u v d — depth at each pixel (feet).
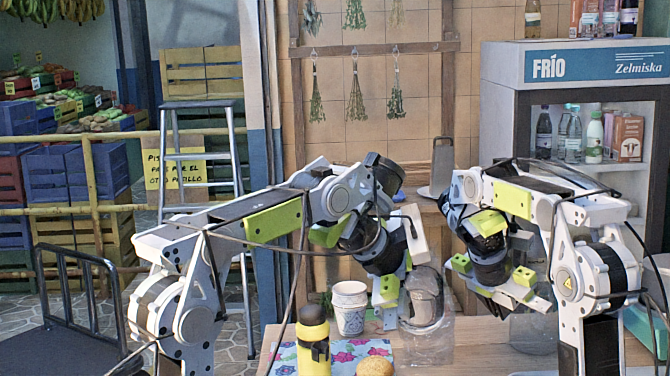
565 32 9.961
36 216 12.908
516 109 8.124
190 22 30.104
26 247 13.044
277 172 9.880
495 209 3.184
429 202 8.455
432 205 8.345
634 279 2.453
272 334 4.925
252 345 10.326
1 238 13.002
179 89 12.384
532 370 4.277
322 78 10.052
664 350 4.273
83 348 8.801
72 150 13.054
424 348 4.623
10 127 12.489
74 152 13.767
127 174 13.842
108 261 8.238
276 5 9.788
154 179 12.455
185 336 2.240
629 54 7.958
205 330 2.296
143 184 22.858
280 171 9.877
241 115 13.658
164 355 2.432
